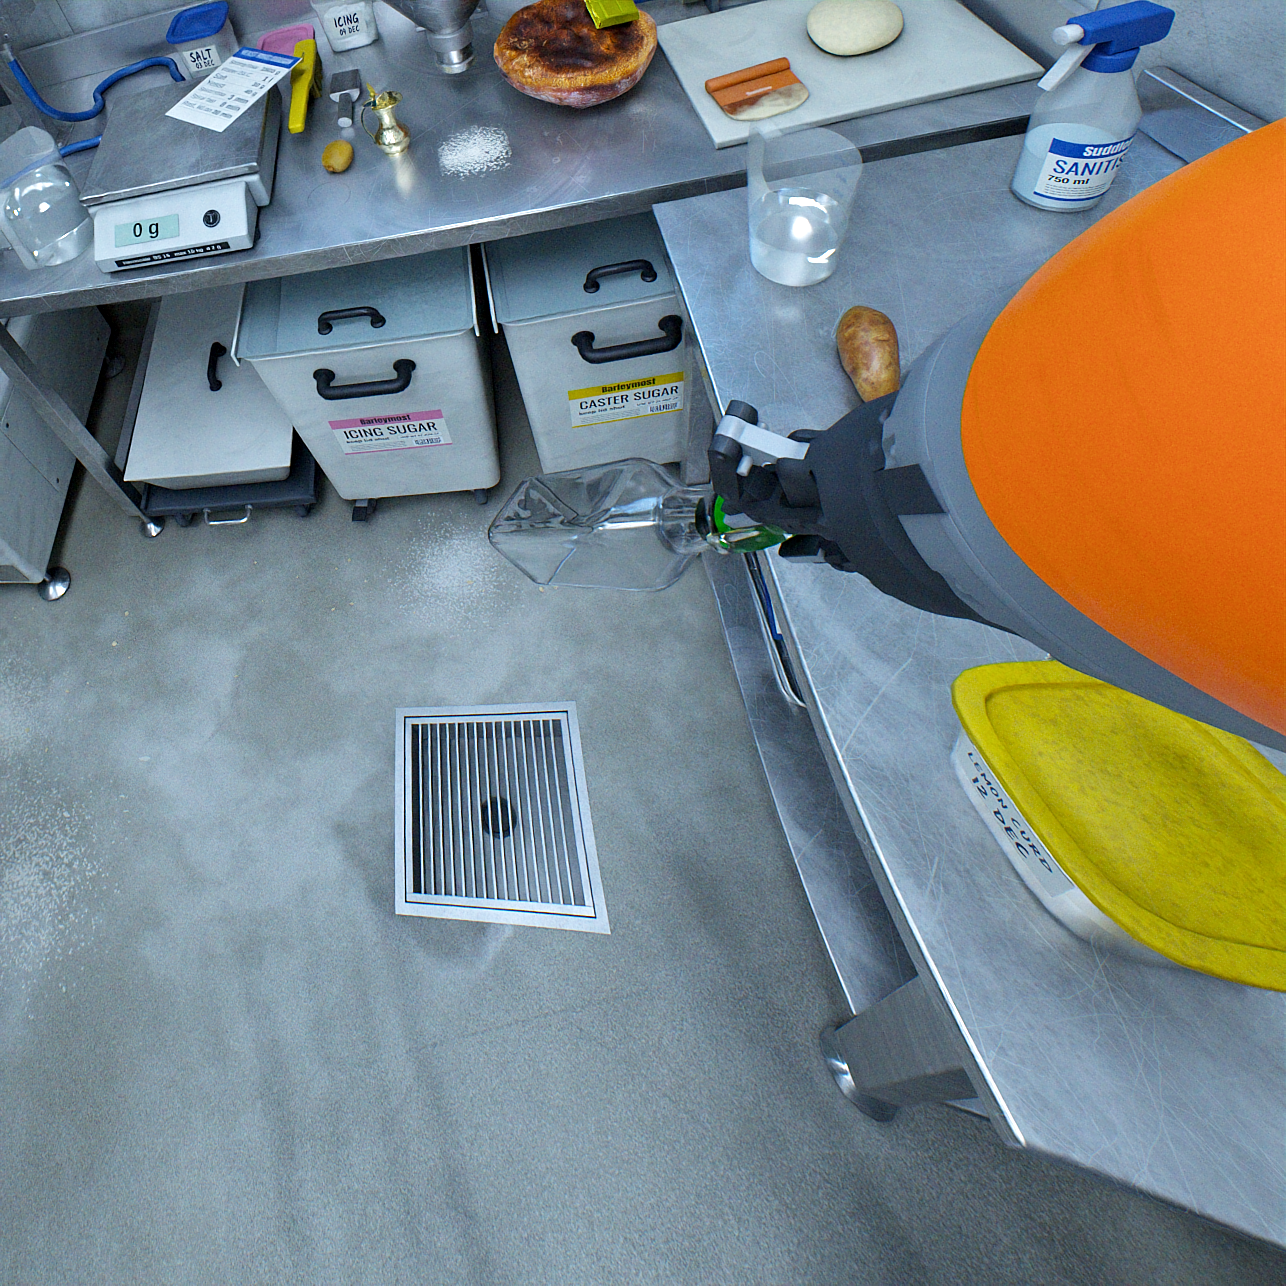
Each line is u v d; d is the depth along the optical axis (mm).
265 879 1330
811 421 765
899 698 582
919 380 213
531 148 1248
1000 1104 458
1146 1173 439
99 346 2326
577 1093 1035
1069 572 159
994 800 494
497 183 1219
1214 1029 460
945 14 1105
